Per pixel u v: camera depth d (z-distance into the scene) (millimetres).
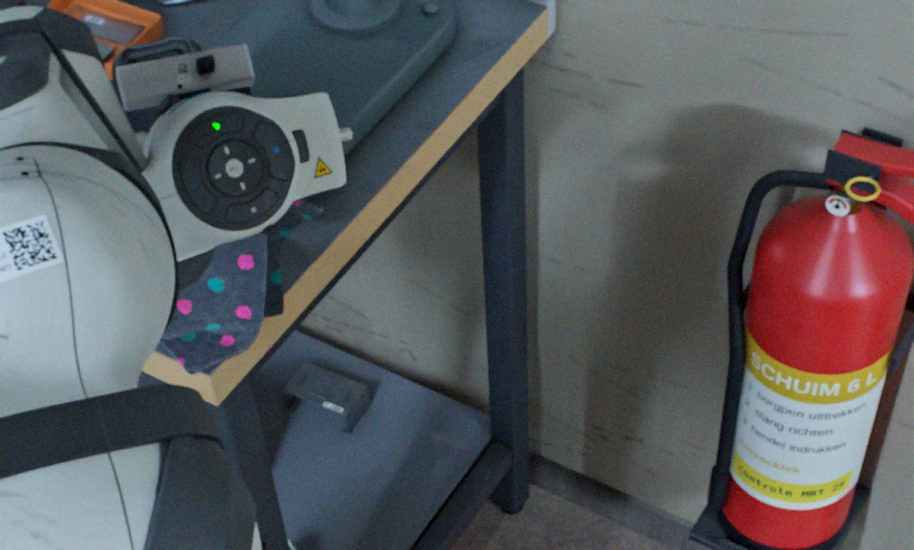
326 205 1366
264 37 1479
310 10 1504
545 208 1796
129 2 1576
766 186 1448
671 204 1678
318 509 2006
